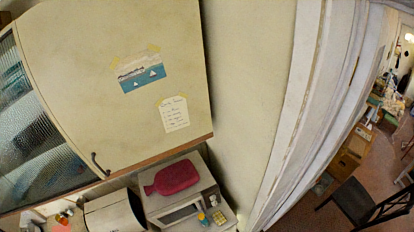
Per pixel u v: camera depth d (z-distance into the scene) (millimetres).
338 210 1430
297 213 1529
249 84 420
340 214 1382
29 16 143
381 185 1482
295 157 399
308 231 1329
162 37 394
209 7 434
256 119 453
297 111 283
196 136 679
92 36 290
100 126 427
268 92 362
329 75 251
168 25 383
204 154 1251
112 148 491
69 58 280
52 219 672
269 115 391
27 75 213
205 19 489
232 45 417
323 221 1376
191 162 928
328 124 387
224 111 645
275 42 281
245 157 621
